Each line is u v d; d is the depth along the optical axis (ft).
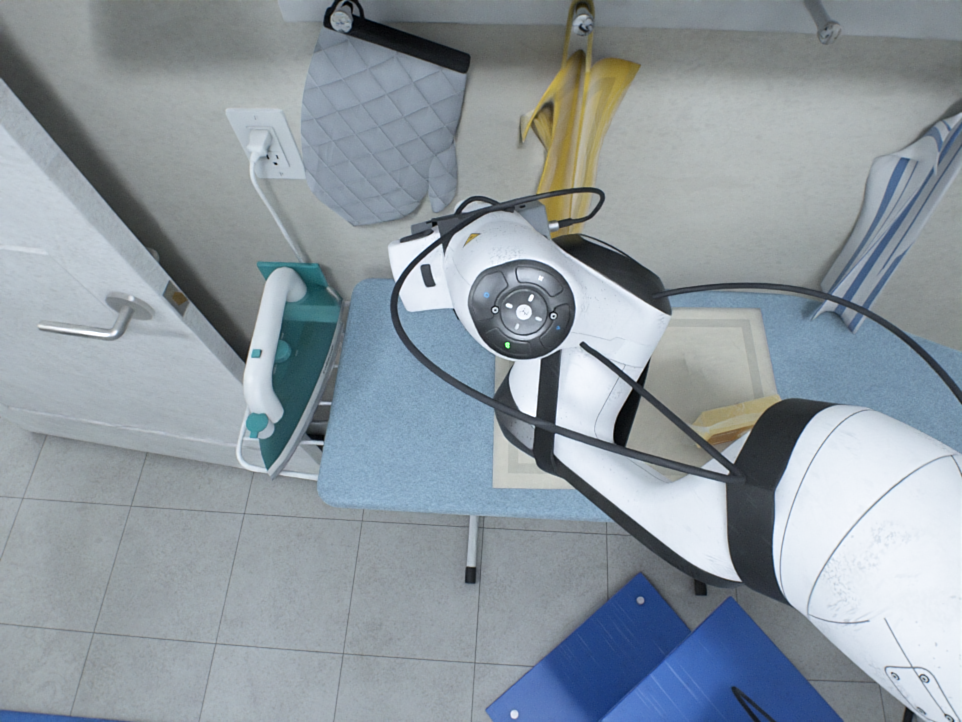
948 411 2.778
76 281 2.703
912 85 2.095
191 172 2.718
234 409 4.040
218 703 4.836
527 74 2.167
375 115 2.110
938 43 1.945
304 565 5.307
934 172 2.262
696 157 2.471
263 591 5.217
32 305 3.093
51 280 2.736
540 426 1.020
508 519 5.449
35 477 5.706
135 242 2.501
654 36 2.003
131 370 3.753
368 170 2.363
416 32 2.041
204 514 5.522
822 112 2.229
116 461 5.762
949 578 0.773
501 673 4.899
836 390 2.838
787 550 0.951
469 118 2.362
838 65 2.049
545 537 5.372
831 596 0.887
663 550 1.220
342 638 5.040
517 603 5.135
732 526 1.036
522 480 2.681
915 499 0.842
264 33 2.072
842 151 2.389
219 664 4.965
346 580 5.245
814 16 1.734
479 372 2.920
